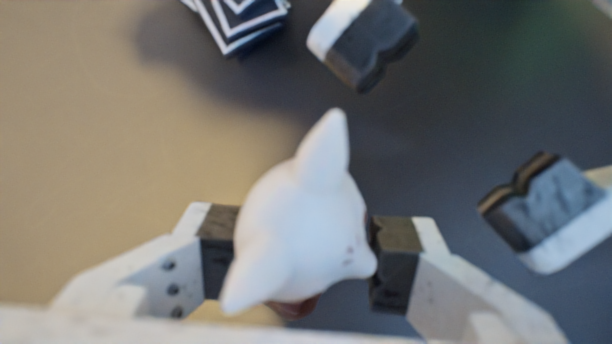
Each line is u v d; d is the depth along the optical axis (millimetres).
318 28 76
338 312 291
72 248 318
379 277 83
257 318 294
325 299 294
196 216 88
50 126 346
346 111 327
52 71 360
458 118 318
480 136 313
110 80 352
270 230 65
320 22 76
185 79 346
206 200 319
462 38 335
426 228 88
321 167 63
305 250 65
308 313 116
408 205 305
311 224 65
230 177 322
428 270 77
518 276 286
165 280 75
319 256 66
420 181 309
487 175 306
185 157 329
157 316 76
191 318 298
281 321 292
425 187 307
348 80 77
